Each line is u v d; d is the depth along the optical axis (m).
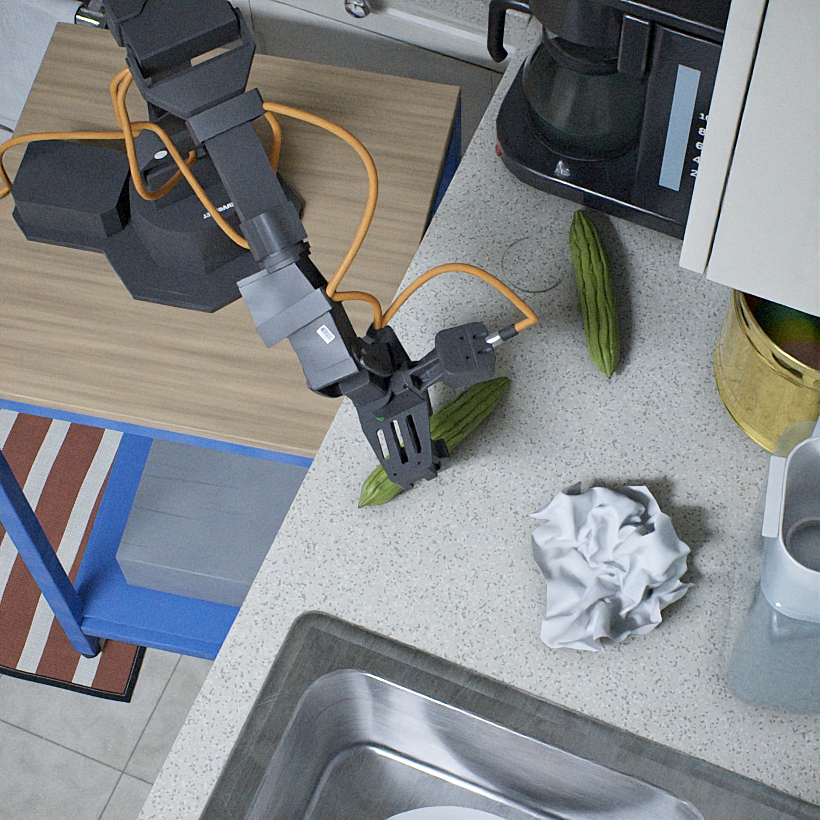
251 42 1.479
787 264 1.140
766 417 1.653
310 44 2.250
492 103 1.892
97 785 2.492
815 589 1.410
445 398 1.732
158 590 2.454
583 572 1.641
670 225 1.784
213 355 1.817
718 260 1.167
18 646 2.585
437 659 1.606
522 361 1.748
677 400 1.724
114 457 2.721
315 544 1.665
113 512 2.515
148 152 1.721
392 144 1.932
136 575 2.419
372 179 1.440
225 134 1.479
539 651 1.611
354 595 1.640
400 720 1.669
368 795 1.731
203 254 1.821
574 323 1.766
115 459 2.571
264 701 1.592
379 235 1.879
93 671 2.564
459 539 1.663
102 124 1.954
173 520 2.396
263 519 2.393
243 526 2.389
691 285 1.783
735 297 1.612
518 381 1.738
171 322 1.836
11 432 2.745
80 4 2.147
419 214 1.889
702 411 1.718
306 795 1.711
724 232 1.138
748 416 1.678
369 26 2.168
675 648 1.608
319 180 1.913
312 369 1.498
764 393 1.623
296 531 1.671
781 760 1.559
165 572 2.382
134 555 2.374
